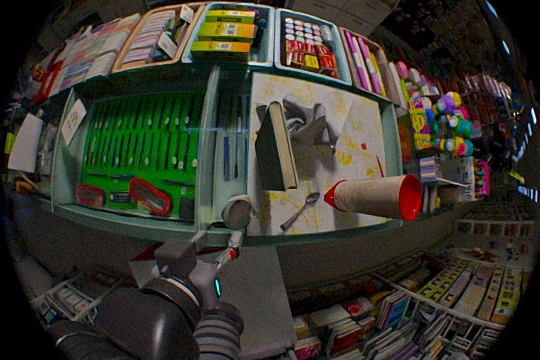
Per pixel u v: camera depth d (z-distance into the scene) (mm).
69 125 269
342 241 1421
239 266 511
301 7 1363
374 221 492
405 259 1506
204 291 92
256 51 636
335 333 659
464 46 978
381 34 1776
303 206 431
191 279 93
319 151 465
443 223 1956
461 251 1146
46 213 632
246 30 413
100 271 825
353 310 879
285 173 221
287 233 424
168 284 75
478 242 1172
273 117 221
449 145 423
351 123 504
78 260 766
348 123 501
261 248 534
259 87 444
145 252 525
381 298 983
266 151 292
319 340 677
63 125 257
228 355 265
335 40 591
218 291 106
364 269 1458
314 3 1276
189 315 67
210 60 440
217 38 412
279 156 218
